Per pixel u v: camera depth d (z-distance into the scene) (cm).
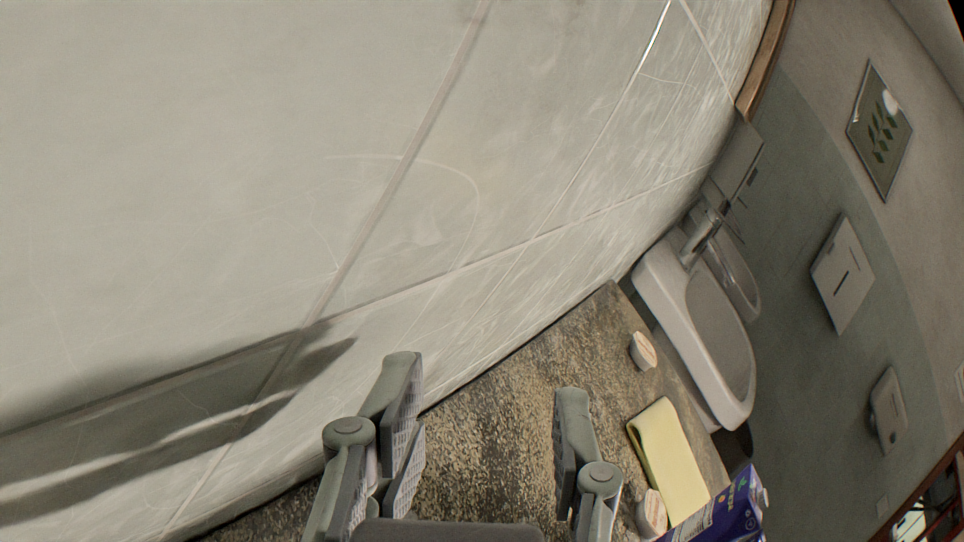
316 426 26.5
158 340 13.1
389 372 18.4
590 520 11.0
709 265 98.9
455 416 41.2
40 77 6.7
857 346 62.1
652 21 12.2
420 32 8.7
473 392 43.0
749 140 65.4
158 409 16.0
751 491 21.4
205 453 21.2
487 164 14.2
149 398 15.2
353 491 13.6
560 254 28.8
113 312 11.4
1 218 8.2
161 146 8.5
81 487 18.0
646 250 76.9
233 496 29.5
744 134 66.4
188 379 15.4
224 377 16.5
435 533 8.0
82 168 8.2
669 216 67.3
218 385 16.7
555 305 43.3
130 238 9.9
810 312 91.0
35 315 10.3
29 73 6.6
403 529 8.4
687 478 42.0
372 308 18.1
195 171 9.3
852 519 57.4
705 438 47.4
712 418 64.5
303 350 17.9
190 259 11.2
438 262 18.1
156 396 15.3
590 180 21.3
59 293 10.2
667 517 38.5
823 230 75.6
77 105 7.3
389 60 9.0
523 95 12.1
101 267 10.2
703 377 63.2
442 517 36.0
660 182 36.1
